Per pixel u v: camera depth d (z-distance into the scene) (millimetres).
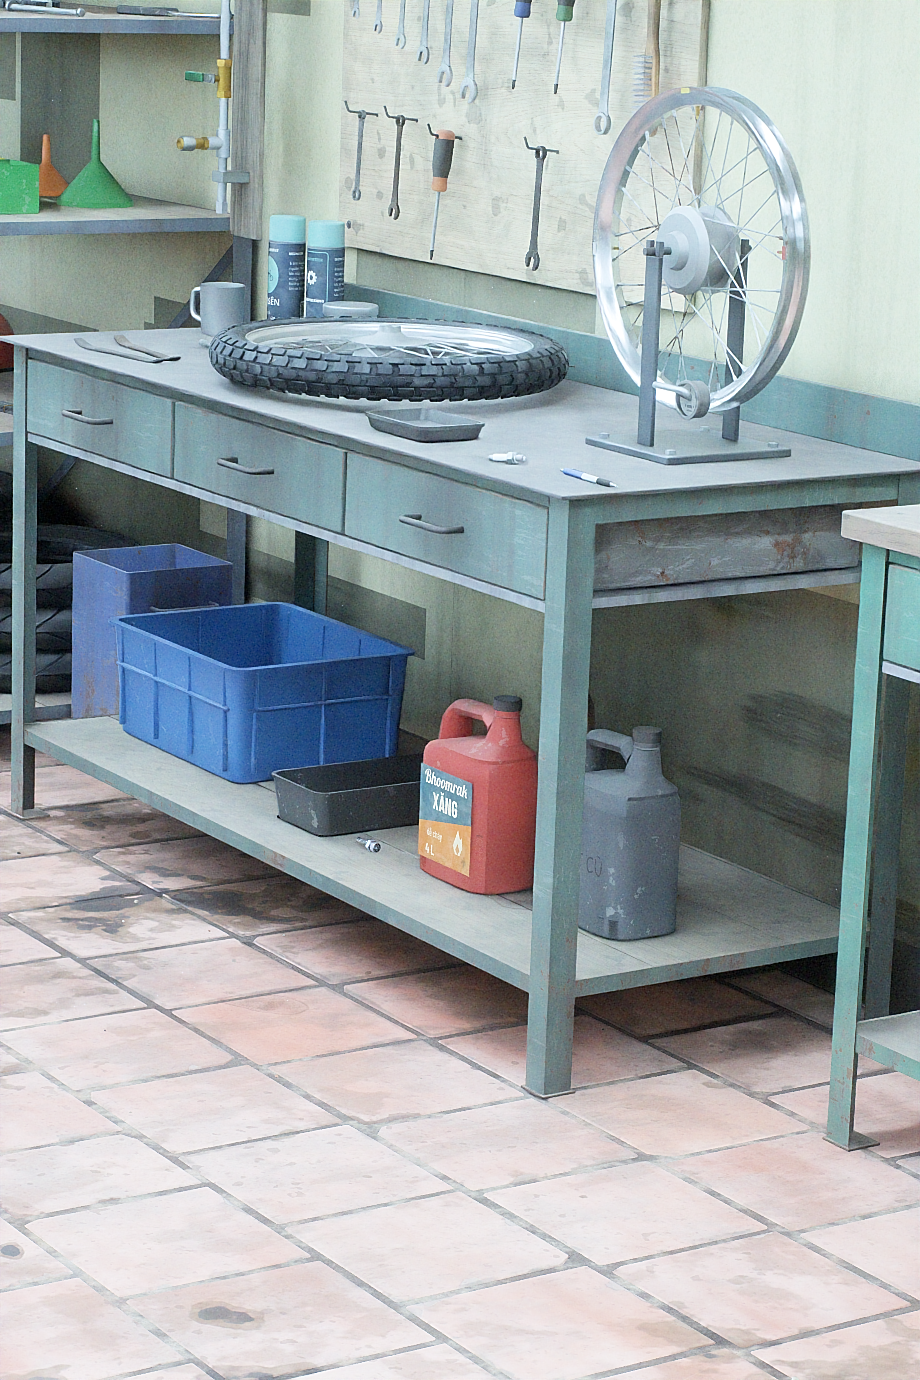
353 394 5156
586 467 4736
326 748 5752
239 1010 5044
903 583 4361
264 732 5675
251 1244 4174
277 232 6045
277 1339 3903
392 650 5840
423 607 6112
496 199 5767
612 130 5473
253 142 6212
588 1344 3920
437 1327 3953
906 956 5082
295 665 5659
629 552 4682
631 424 5143
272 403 5221
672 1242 4229
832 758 5184
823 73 5052
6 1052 4833
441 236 5918
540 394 5421
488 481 4697
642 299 5448
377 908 5050
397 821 5445
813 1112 4704
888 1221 4322
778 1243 4237
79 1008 5028
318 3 6220
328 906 5577
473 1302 4026
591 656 5690
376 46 6036
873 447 4968
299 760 5729
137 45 6807
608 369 5498
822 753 5203
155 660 5847
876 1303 4065
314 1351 3875
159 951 5310
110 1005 5047
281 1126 4576
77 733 5987
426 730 6142
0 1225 4204
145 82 6793
